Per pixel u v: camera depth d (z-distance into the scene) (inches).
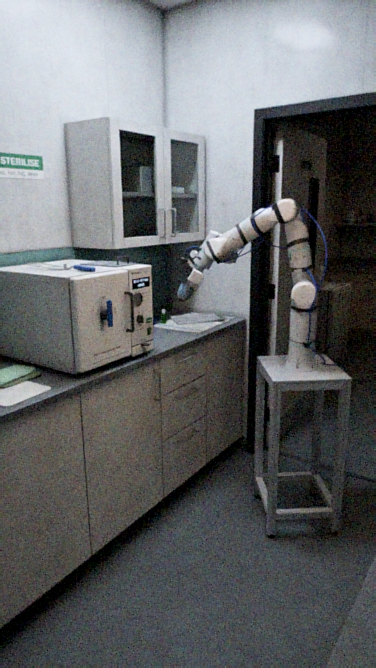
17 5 83.02
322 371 89.05
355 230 240.74
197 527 96.16
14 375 74.73
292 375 87.11
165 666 66.97
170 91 116.94
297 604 77.20
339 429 87.70
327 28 93.67
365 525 96.19
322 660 67.59
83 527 80.12
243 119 107.59
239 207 112.71
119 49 103.79
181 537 93.29
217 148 112.82
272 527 92.19
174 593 79.69
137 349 86.54
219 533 94.31
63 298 74.40
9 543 67.86
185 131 116.85
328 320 176.26
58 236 96.91
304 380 84.90
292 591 79.83
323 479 112.66
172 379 95.95
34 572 72.46
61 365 78.17
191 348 100.21
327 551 89.03
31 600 72.71
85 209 95.75
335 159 223.89
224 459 122.17
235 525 96.64
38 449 69.94
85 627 73.39
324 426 139.98
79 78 96.01
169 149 102.75
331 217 229.94
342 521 97.50
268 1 99.08
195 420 105.41
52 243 95.91
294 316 88.19
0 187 84.93
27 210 90.12
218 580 82.38
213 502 104.30
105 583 82.00
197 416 105.88
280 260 116.51
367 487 109.23
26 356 83.30
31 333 81.08
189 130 116.15
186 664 67.23
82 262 92.77
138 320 84.99
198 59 110.88
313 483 105.19
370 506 102.28
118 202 92.17
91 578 83.15
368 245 238.63
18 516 68.54
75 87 95.49
